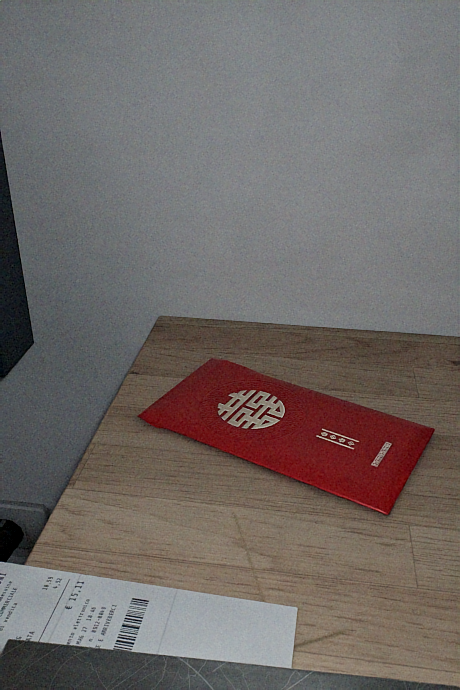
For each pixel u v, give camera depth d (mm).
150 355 499
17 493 697
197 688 220
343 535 336
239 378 458
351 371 481
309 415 418
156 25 455
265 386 448
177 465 385
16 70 483
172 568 316
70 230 539
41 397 629
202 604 297
